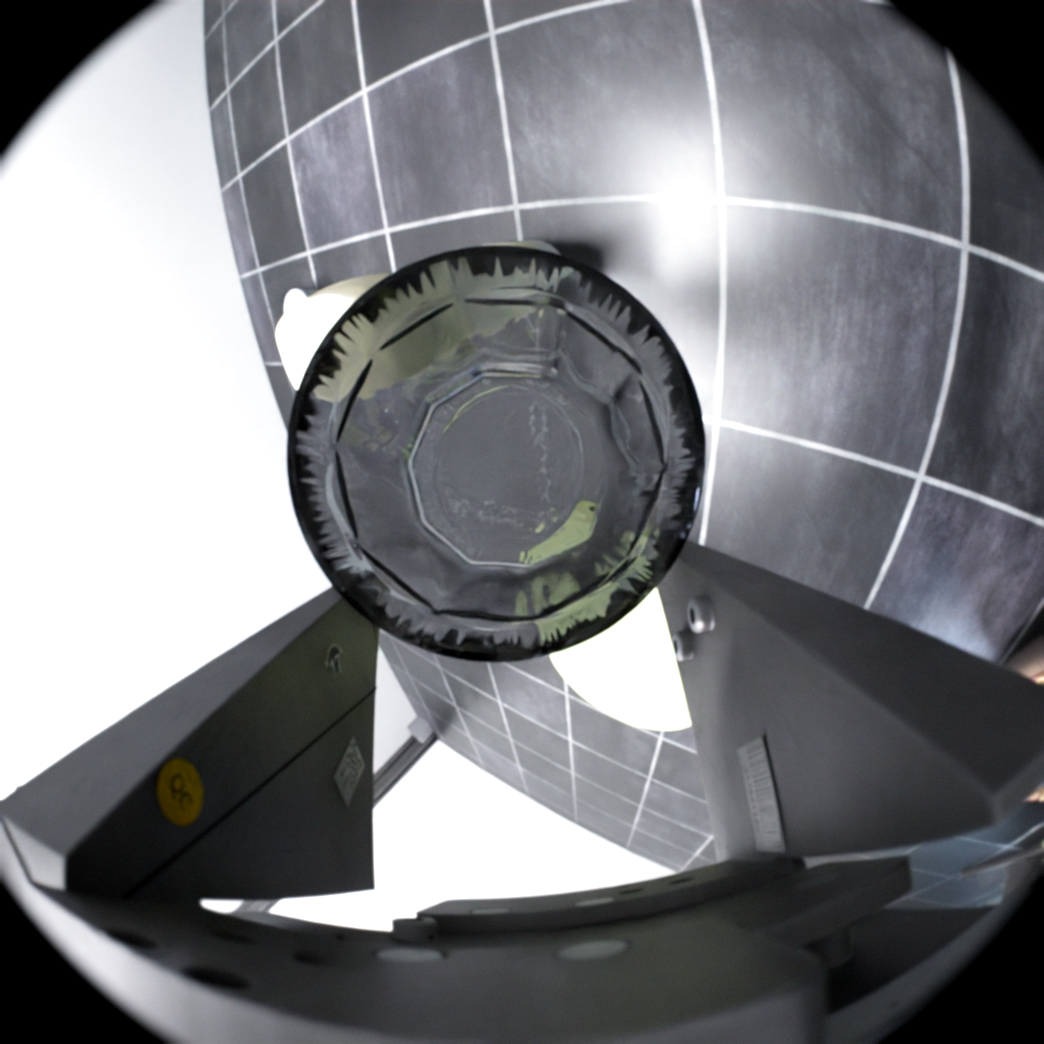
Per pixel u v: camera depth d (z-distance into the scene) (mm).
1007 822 192
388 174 254
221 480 500
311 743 67
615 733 483
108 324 325
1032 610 147
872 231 132
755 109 128
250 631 583
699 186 167
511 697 587
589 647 374
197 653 514
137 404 384
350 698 87
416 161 237
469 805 851
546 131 187
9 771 257
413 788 890
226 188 360
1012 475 135
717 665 73
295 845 53
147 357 377
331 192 289
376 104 221
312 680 73
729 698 68
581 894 61
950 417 149
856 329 161
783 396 202
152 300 359
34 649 310
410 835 799
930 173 98
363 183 269
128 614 421
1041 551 134
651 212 188
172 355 402
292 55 216
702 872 59
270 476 559
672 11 112
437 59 182
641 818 597
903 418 166
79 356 308
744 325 195
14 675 283
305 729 66
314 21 186
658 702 361
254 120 281
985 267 103
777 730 51
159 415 410
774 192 149
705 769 80
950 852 254
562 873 713
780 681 51
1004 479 140
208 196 359
